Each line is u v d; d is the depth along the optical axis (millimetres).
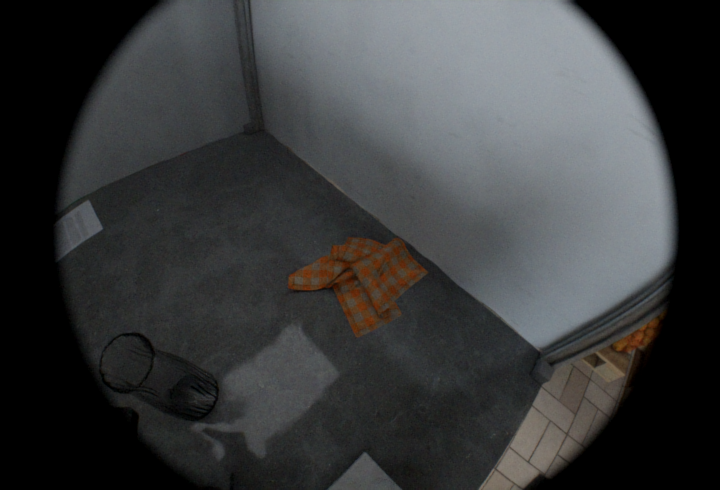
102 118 554
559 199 355
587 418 1191
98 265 507
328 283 552
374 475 348
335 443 379
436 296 566
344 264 577
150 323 454
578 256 371
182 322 465
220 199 671
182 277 522
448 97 399
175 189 676
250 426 378
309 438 379
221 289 518
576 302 404
